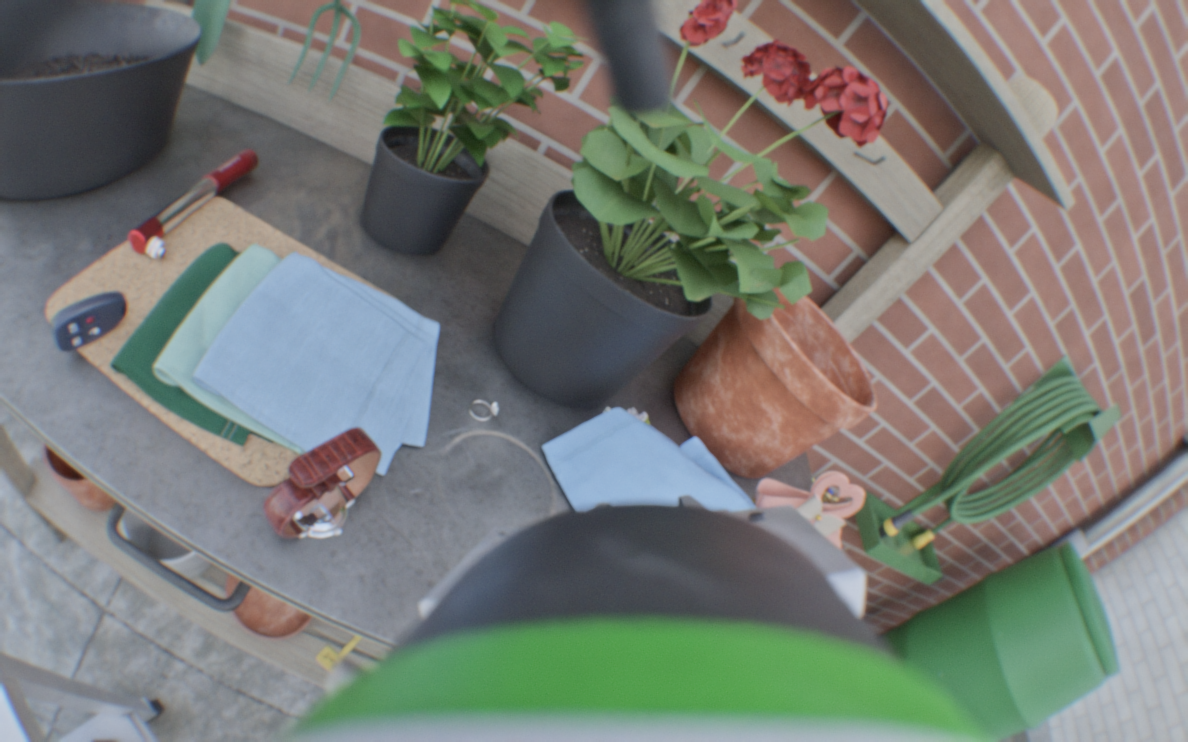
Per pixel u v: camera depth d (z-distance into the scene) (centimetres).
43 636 46.2
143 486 20.4
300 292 32.3
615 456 39.9
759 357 44.8
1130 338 57.3
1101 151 38.9
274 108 48.0
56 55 22.4
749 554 6.5
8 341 17.0
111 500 56.0
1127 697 82.7
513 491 36.2
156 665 60.9
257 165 42.1
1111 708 86.8
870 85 23.3
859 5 38.5
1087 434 64.1
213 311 27.0
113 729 37.8
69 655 48.5
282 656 63.8
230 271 29.5
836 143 46.4
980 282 59.6
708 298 43.1
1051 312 59.4
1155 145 33.5
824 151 47.4
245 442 25.7
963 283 60.5
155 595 55.5
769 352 43.4
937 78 39.5
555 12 45.1
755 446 49.0
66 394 19.2
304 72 44.9
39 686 20.2
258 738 65.2
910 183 47.4
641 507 8.5
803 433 46.4
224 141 41.3
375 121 49.8
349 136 51.1
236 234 34.8
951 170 49.3
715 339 51.0
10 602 43.8
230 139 42.1
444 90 32.7
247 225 36.1
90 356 21.2
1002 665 73.7
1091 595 63.7
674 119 28.4
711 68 48.0
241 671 72.1
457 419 37.5
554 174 53.6
